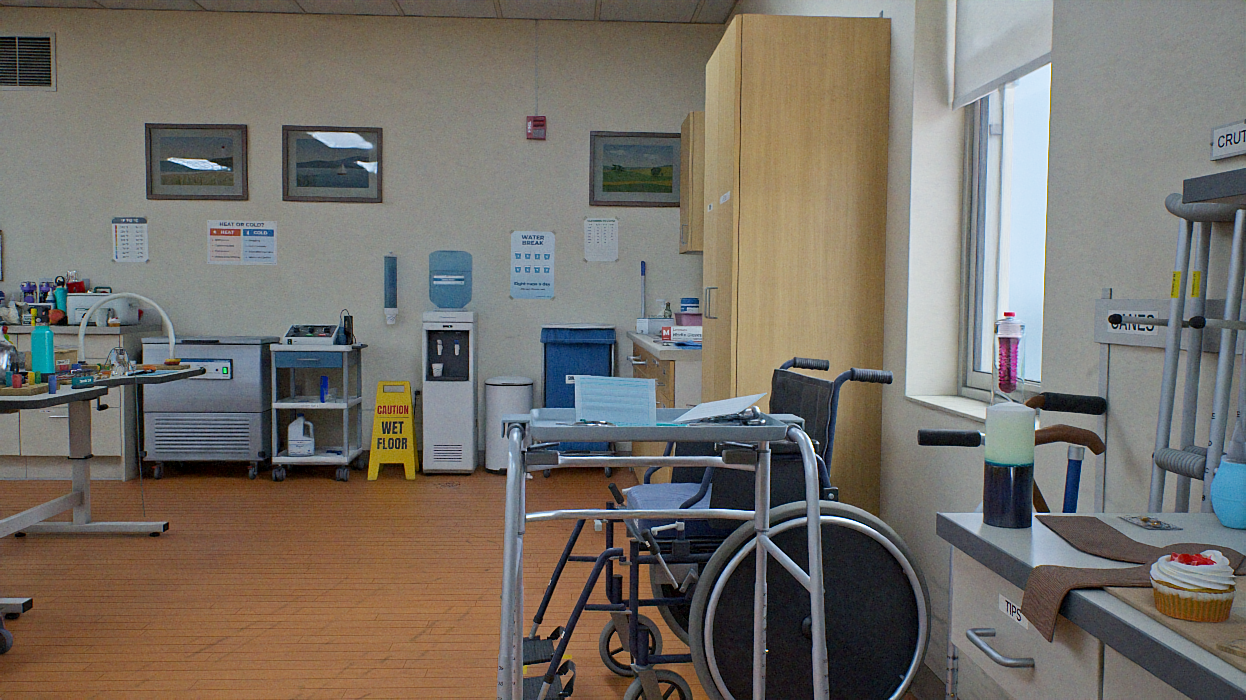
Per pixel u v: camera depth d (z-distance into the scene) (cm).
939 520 132.9
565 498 565.4
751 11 565.8
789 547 248.9
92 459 607.1
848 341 322.7
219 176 651.3
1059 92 208.1
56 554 433.5
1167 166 170.2
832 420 254.6
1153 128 174.4
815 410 273.1
